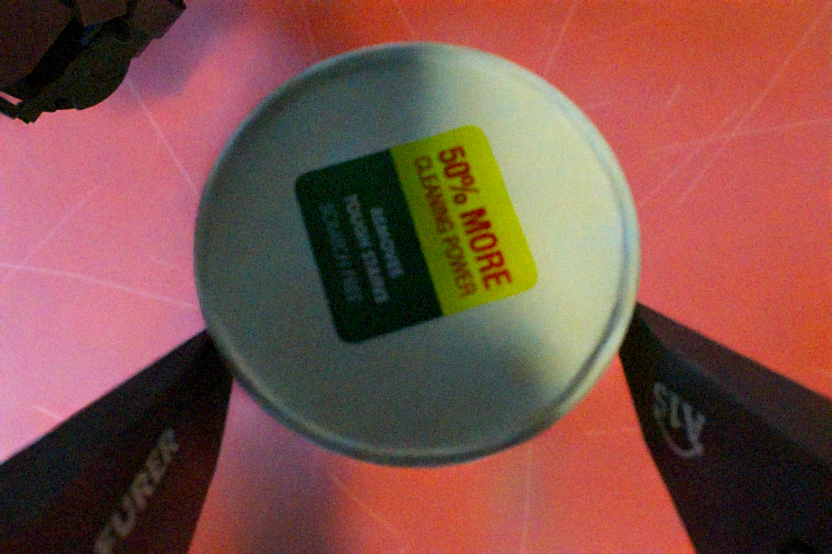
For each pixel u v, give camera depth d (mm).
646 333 89
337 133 98
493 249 93
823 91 384
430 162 96
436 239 93
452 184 96
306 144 97
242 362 89
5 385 400
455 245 93
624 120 390
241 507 388
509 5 398
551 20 396
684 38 391
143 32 232
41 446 68
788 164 382
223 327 90
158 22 234
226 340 88
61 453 67
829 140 382
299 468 387
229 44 407
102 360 398
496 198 95
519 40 396
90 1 199
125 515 71
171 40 409
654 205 385
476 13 399
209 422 91
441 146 97
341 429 87
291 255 93
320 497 385
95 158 407
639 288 383
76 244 404
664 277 382
